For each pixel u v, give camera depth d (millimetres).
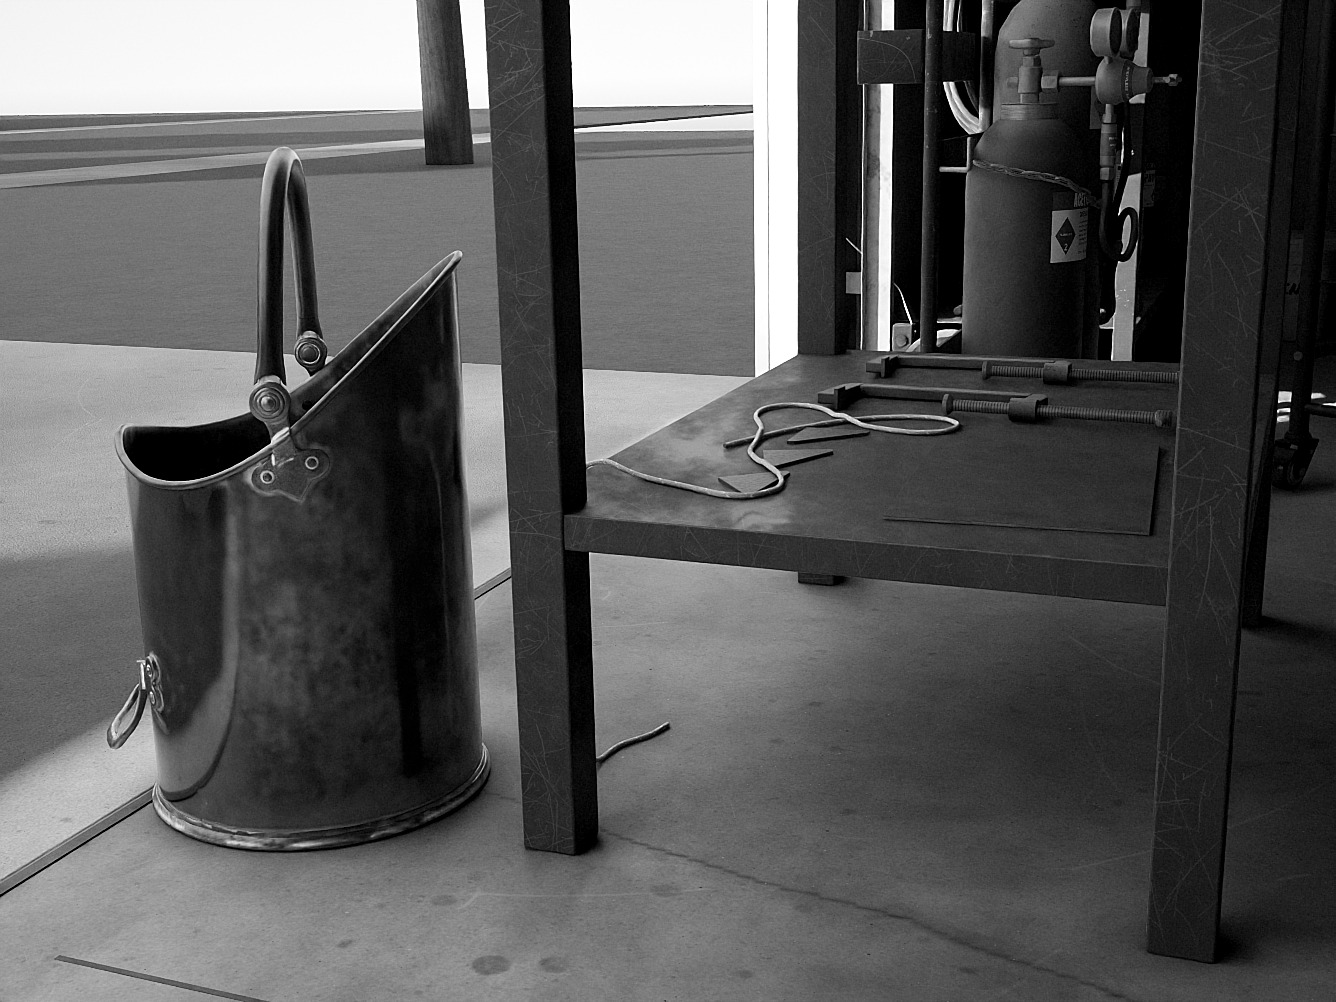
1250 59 1031
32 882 1351
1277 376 1821
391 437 1349
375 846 1402
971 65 2631
